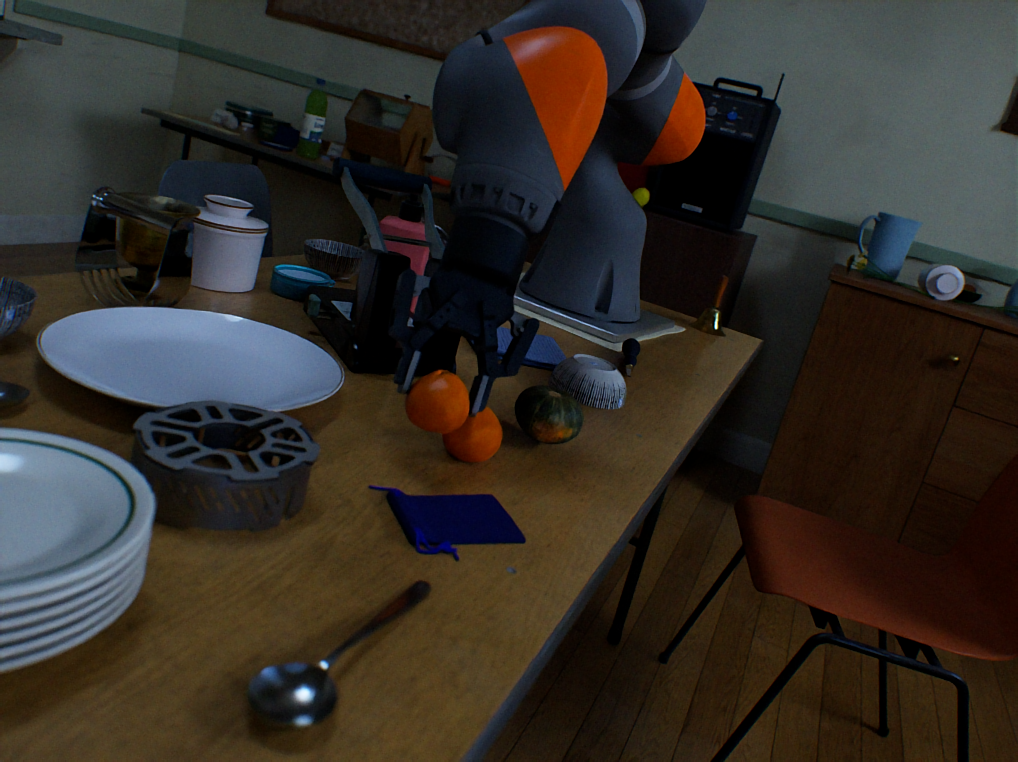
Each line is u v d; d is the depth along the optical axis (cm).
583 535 68.8
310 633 48.4
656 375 125.1
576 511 72.7
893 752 170.4
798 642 202.2
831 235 292.7
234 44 379.9
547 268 148.3
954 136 274.9
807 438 256.8
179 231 87.6
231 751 39.0
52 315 85.6
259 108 367.0
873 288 243.5
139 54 373.2
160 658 43.5
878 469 250.2
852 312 247.5
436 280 72.3
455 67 75.6
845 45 284.0
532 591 58.7
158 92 389.5
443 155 332.7
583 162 145.2
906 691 193.8
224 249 106.8
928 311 239.9
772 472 262.1
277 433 66.1
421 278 72.4
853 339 248.3
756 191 300.4
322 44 362.3
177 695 41.4
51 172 352.3
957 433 240.9
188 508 54.7
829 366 251.8
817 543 151.7
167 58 387.9
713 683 177.0
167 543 53.2
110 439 64.1
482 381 72.6
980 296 263.6
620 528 71.8
